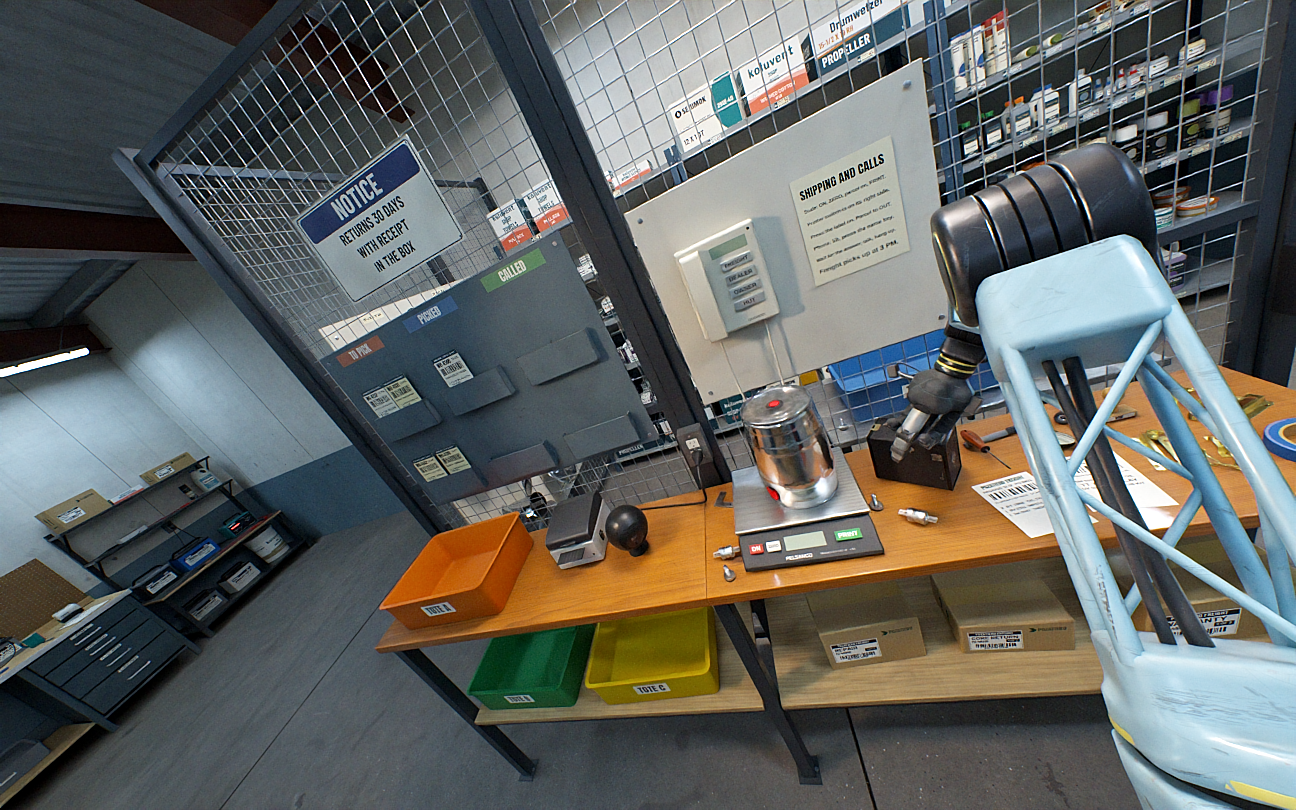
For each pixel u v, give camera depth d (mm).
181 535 4416
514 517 1350
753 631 1261
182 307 3863
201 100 978
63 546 3679
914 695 959
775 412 862
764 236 895
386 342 1207
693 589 924
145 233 3062
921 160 787
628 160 2664
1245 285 809
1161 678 210
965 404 716
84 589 3737
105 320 4108
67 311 3807
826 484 881
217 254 1172
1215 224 771
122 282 3845
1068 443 810
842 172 815
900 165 796
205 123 2685
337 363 1275
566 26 2395
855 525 836
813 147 806
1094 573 236
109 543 3953
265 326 1249
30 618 3432
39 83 2051
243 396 4283
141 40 2055
